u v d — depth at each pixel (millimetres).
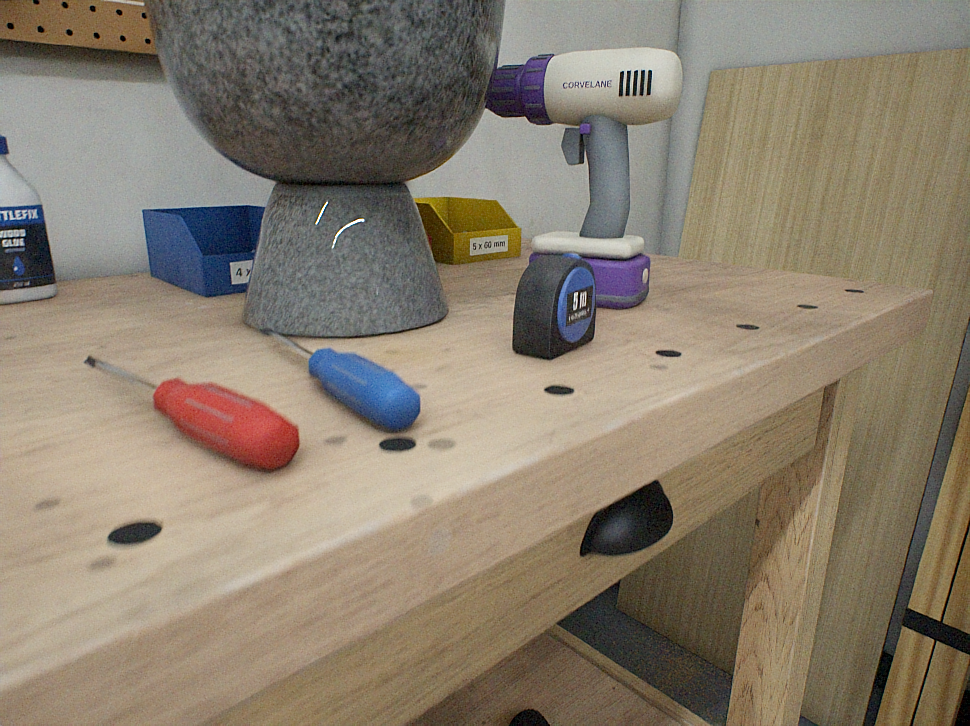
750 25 1322
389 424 335
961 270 1091
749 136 1333
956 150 1089
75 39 696
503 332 540
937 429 1124
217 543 245
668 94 569
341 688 341
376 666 354
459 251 870
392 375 347
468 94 492
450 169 1095
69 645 193
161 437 335
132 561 233
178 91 477
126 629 201
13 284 620
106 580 223
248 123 455
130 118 766
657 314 606
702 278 788
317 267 513
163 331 534
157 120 786
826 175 1233
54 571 227
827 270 1238
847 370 595
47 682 188
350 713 349
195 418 310
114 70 745
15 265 618
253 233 828
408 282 539
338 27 416
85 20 698
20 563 232
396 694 370
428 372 439
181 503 272
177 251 692
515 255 942
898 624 1337
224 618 222
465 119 508
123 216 784
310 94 434
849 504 1227
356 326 516
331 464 308
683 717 1012
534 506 324
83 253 764
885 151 1163
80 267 765
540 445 330
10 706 183
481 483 295
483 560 307
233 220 818
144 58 763
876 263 1180
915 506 1152
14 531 251
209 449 322
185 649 215
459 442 332
